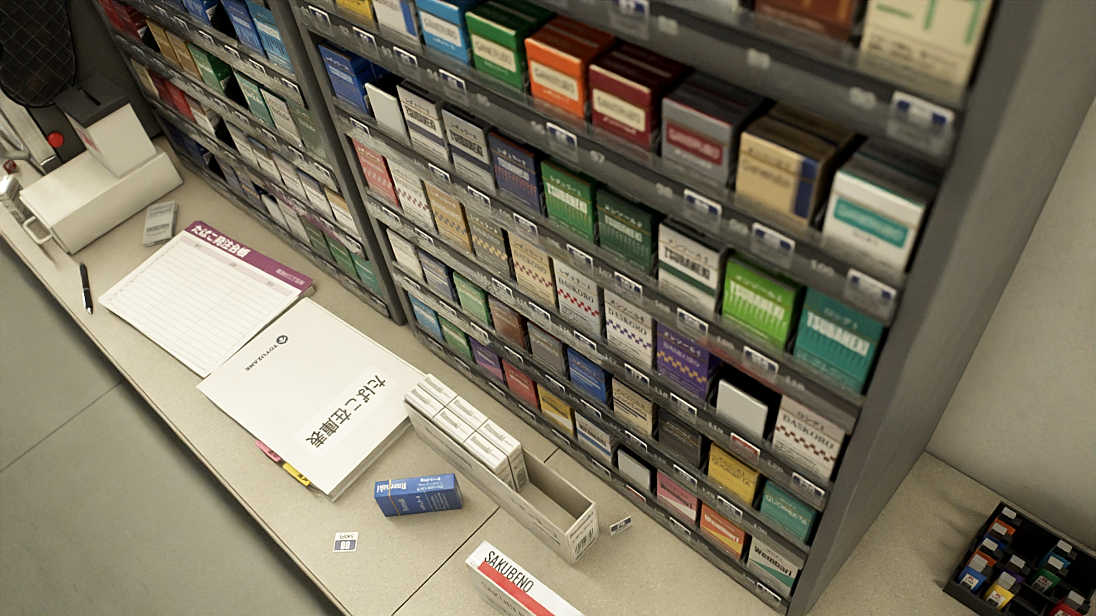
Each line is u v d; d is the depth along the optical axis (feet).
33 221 4.851
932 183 1.516
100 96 4.578
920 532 3.194
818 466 2.258
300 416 3.763
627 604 3.133
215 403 3.867
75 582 6.196
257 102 3.563
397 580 3.289
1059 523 3.119
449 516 3.447
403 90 2.563
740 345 2.123
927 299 1.582
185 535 6.376
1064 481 2.964
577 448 3.462
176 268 4.526
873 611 3.018
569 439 3.470
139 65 4.540
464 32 2.149
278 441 3.686
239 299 4.322
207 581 6.108
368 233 3.658
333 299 4.331
